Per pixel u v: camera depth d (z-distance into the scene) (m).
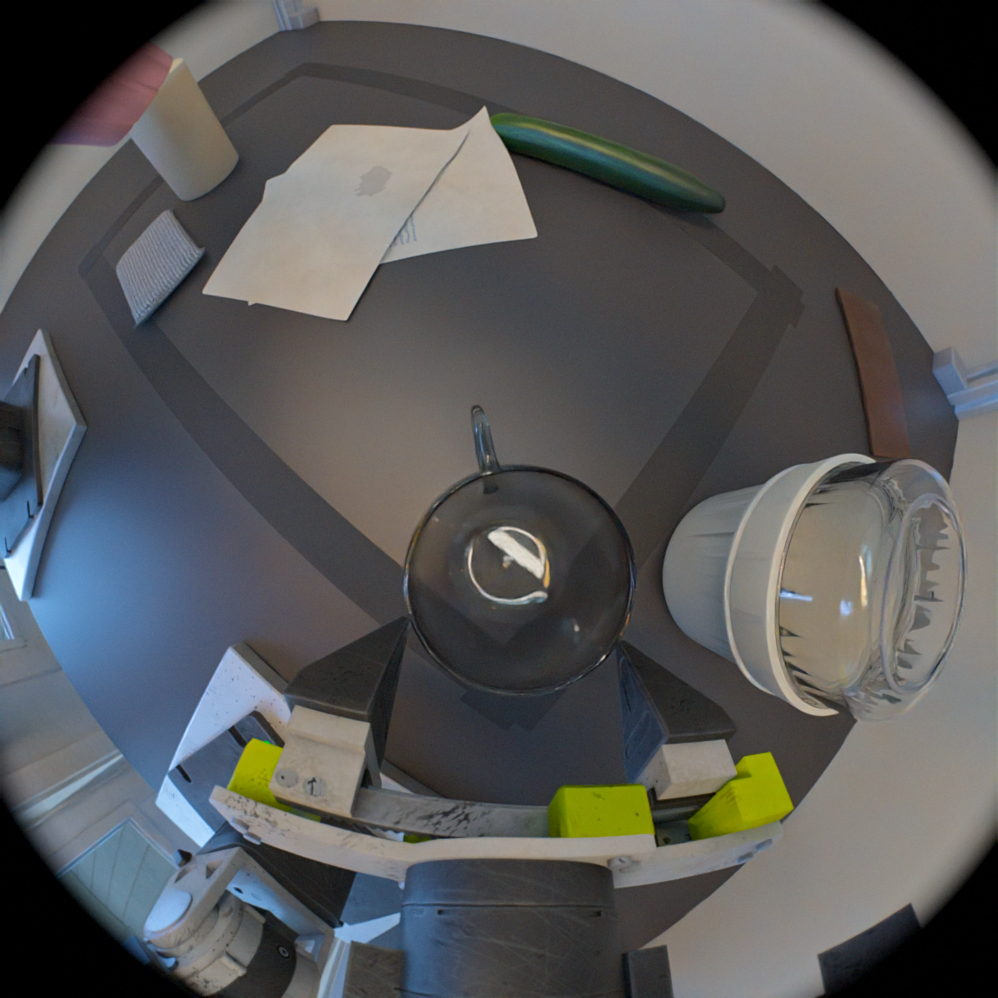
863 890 0.110
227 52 0.238
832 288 0.269
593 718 0.230
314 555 0.227
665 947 0.050
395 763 0.220
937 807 0.109
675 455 0.244
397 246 0.242
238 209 0.238
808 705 0.115
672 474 0.243
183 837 0.650
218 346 0.230
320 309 0.236
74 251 0.222
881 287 0.278
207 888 0.088
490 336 0.242
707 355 0.251
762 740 0.236
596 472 0.240
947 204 0.136
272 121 0.248
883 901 0.087
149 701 0.208
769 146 0.249
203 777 0.183
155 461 0.222
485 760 0.224
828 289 0.268
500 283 0.245
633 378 0.246
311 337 0.235
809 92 0.157
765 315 0.258
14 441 0.171
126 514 0.217
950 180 0.113
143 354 0.225
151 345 0.226
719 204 0.226
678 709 0.114
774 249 0.266
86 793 0.461
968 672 0.155
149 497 0.220
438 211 0.246
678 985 0.145
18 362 0.208
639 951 0.050
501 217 0.249
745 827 0.078
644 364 0.247
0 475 0.154
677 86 0.246
